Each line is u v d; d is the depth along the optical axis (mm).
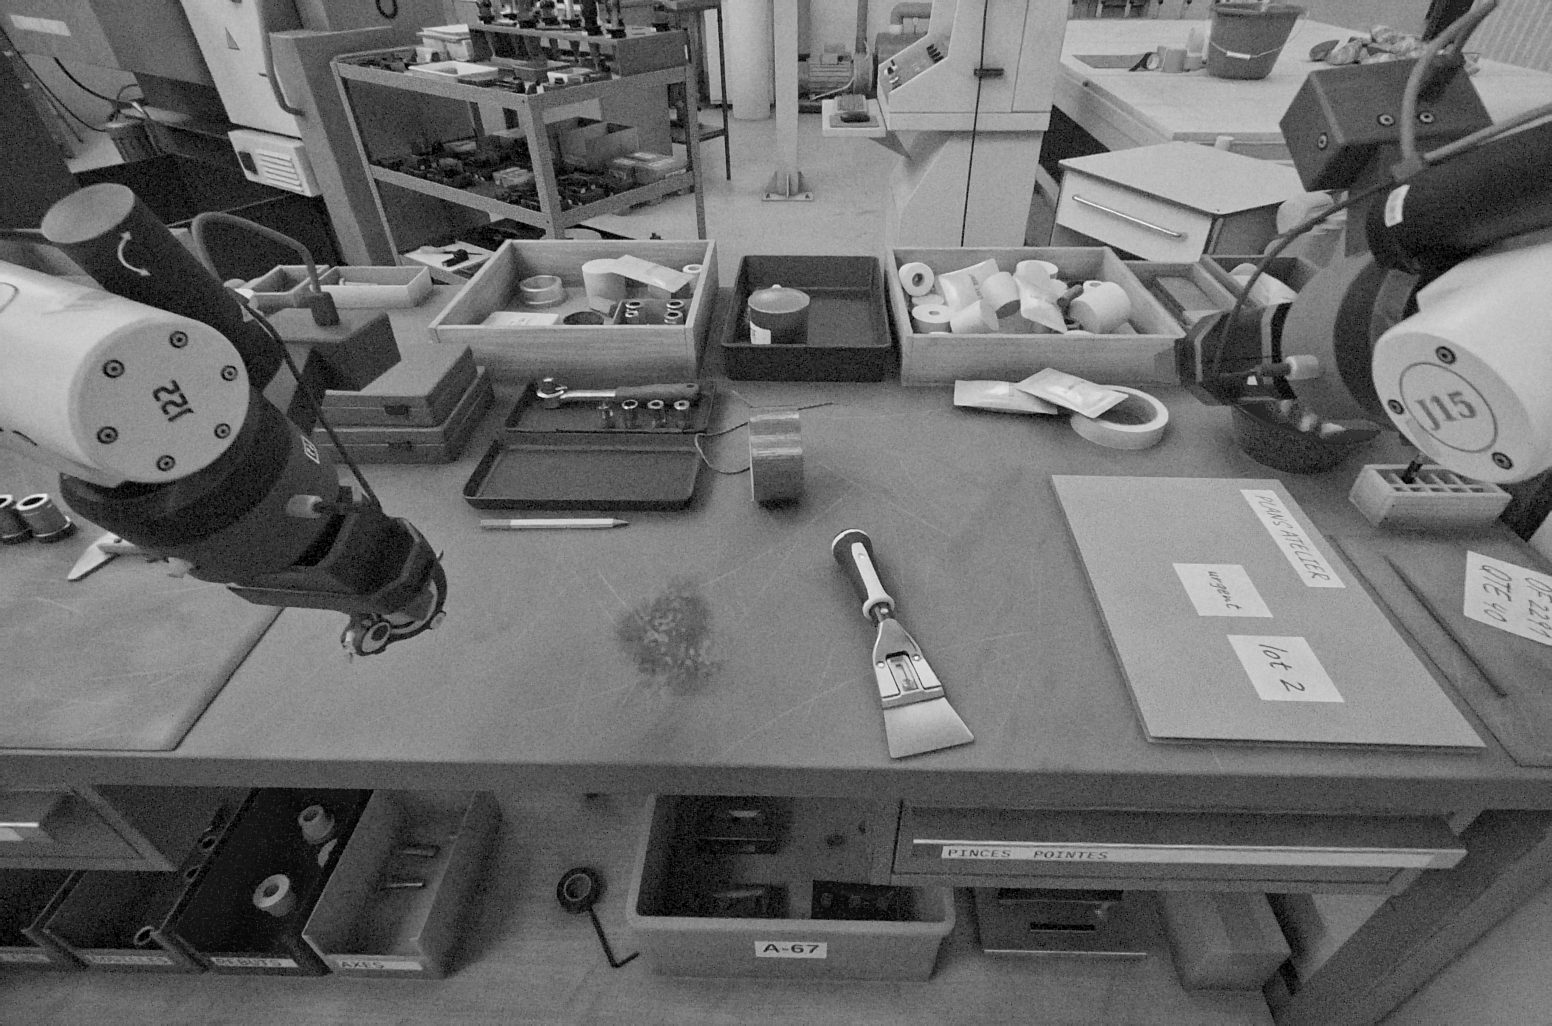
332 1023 985
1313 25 4525
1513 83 2991
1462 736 549
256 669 611
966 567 703
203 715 576
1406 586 679
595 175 2591
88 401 263
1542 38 4719
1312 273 1134
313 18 2630
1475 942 788
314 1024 984
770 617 654
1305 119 360
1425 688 583
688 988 1015
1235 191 1593
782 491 743
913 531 744
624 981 1022
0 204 1226
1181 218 1565
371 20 2719
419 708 580
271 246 3020
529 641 633
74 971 1031
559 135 2655
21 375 264
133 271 308
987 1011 993
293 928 961
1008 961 1040
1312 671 596
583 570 702
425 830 1187
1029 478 814
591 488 795
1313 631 629
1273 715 564
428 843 1171
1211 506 762
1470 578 686
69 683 598
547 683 599
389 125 2883
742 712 576
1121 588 670
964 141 2777
